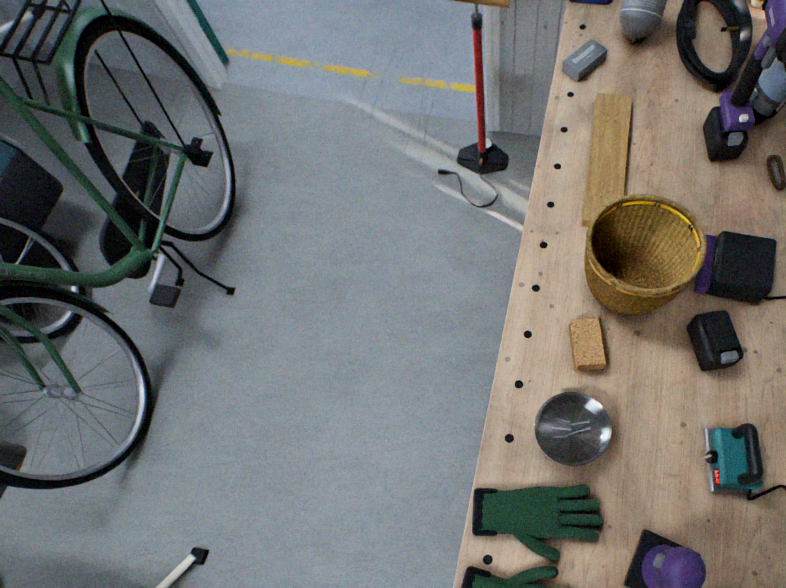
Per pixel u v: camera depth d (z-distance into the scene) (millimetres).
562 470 796
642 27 1060
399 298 1951
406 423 1776
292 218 2090
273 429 1777
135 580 1612
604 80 1081
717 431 775
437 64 2374
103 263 2021
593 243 868
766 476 787
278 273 1999
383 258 2016
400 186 2139
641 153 1013
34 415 1807
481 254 2015
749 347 864
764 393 835
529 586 718
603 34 1125
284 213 2099
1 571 1631
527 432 818
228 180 2008
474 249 2024
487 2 1567
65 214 2100
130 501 1698
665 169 998
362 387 1826
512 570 746
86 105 1417
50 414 1808
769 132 1022
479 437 1755
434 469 1718
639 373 850
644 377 848
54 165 2183
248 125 2261
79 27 1379
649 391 839
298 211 2102
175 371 1859
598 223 835
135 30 1536
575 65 1065
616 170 977
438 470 1717
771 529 760
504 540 761
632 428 818
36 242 2054
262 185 2149
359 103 2300
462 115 2269
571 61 1069
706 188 980
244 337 1904
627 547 754
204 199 2126
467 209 2092
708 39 1111
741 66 1066
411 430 1767
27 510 1694
